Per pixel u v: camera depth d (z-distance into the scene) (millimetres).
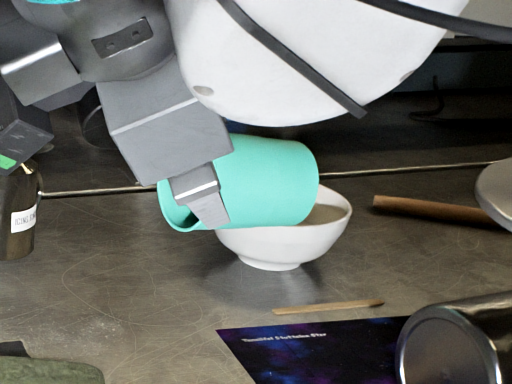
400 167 1294
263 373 814
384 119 1485
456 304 709
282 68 366
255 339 865
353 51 362
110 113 582
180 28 361
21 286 935
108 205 1127
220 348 849
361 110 390
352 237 1078
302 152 751
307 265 1008
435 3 344
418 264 1023
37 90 543
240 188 715
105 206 1124
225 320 894
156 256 1010
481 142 1405
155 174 620
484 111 1550
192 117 577
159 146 596
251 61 361
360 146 1363
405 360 755
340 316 912
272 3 335
